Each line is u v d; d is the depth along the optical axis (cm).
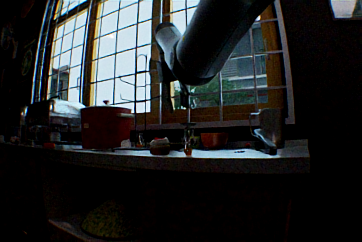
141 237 74.0
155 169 69.8
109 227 97.6
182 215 68.1
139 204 75.0
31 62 227.1
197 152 86.1
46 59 224.3
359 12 84.0
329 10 93.4
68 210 123.0
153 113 152.0
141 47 147.5
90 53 187.6
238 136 115.1
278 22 104.6
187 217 67.3
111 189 150.6
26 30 251.2
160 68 74.0
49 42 225.2
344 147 89.1
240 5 25.5
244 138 113.6
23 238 125.8
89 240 91.6
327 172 92.4
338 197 87.9
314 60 98.4
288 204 49.4
